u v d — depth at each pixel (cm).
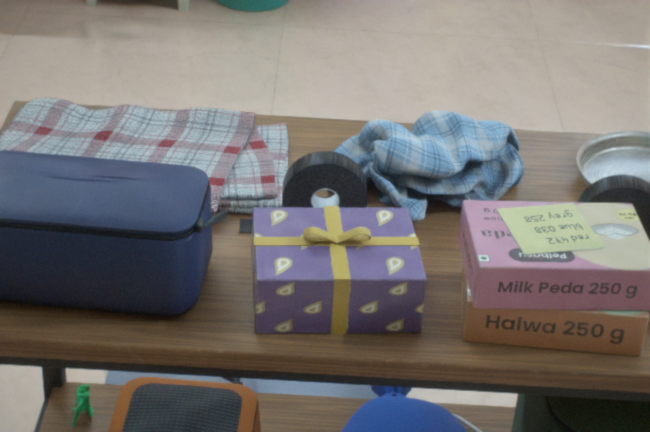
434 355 115.5
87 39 298.7
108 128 141.7
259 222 121.4
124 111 144.6
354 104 278.0
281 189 136.1
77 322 116.9
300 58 295.9
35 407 191.0
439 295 123.3
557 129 272.9
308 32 308.1
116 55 292.4
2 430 186.5
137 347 114.5
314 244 118.6
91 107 151.7
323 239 118.7
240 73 287.8
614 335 115.7
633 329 115.2
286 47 300.5
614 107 282.9
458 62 298.2
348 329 117.3
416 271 115.8
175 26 307.2
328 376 118.0
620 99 286.3
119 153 139.0
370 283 114.7
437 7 324.7
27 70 283.9
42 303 117.2
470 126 137.6
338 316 116.3
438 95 283.6
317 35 306.9
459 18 319.6
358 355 114.9
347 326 117.1
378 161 134.5
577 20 322.2
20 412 190.0
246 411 155.3
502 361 115.2
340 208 124.2
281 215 122.6
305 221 121.9
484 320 116.0
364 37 307.3
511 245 114.7
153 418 152.5
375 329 117.5
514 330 116.3
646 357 116.8
